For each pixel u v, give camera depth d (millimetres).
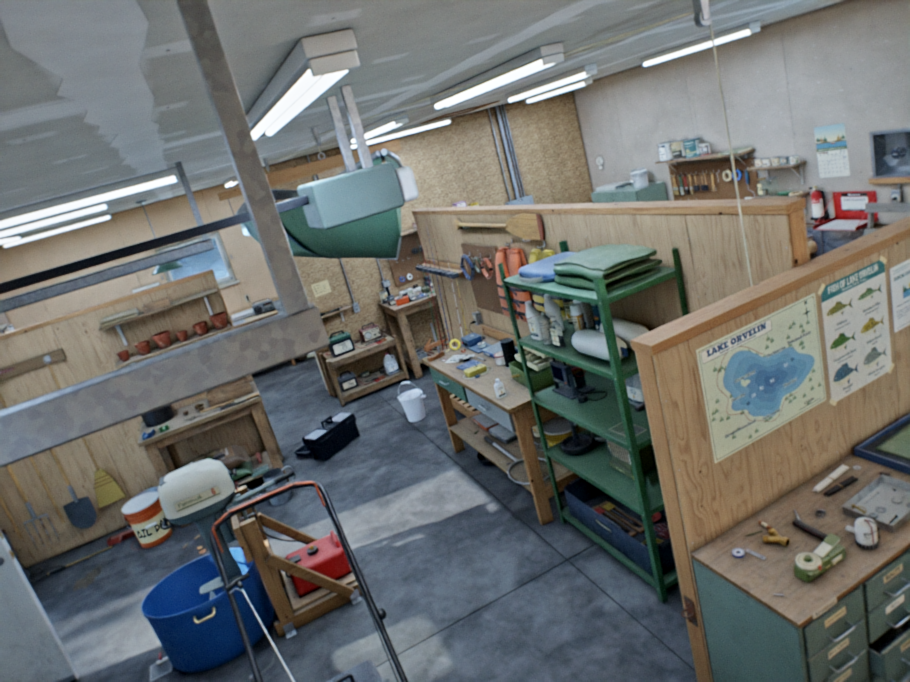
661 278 2987
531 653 3242
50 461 5485
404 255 7854
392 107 3636
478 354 5071
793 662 1996
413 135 7691
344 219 2156
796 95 5642
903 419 2697
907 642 2099
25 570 5501
